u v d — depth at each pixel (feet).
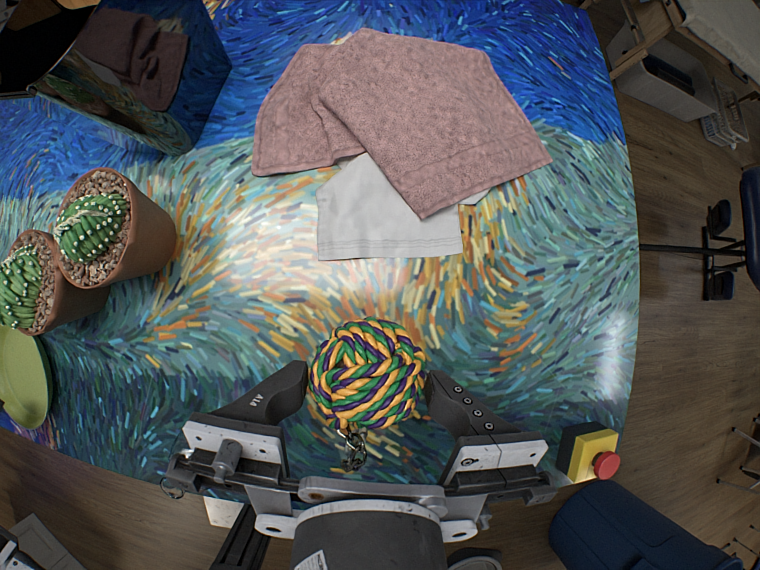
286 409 0.513
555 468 1.189
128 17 0.485
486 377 1.171
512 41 1.191
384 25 1.159
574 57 1.210
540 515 3.811
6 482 3.269
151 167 1.106
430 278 1.161
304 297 1.139
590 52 1.218
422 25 1.168
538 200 1.186
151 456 1.097
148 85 0.692
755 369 4.162
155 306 1.107
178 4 0.624
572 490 3.839
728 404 4.087
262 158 1.113
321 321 1.141
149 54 0.630
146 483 3.510
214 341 1.120
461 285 1.167
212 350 1.120
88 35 0.405
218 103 1.122
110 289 1.094
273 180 1.134
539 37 1.200
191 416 0.355
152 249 0.921
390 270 1.154
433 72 1.060
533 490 0.351
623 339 1.208
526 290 1.180
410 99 1.053
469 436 0.385
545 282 1.185
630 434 3.899
